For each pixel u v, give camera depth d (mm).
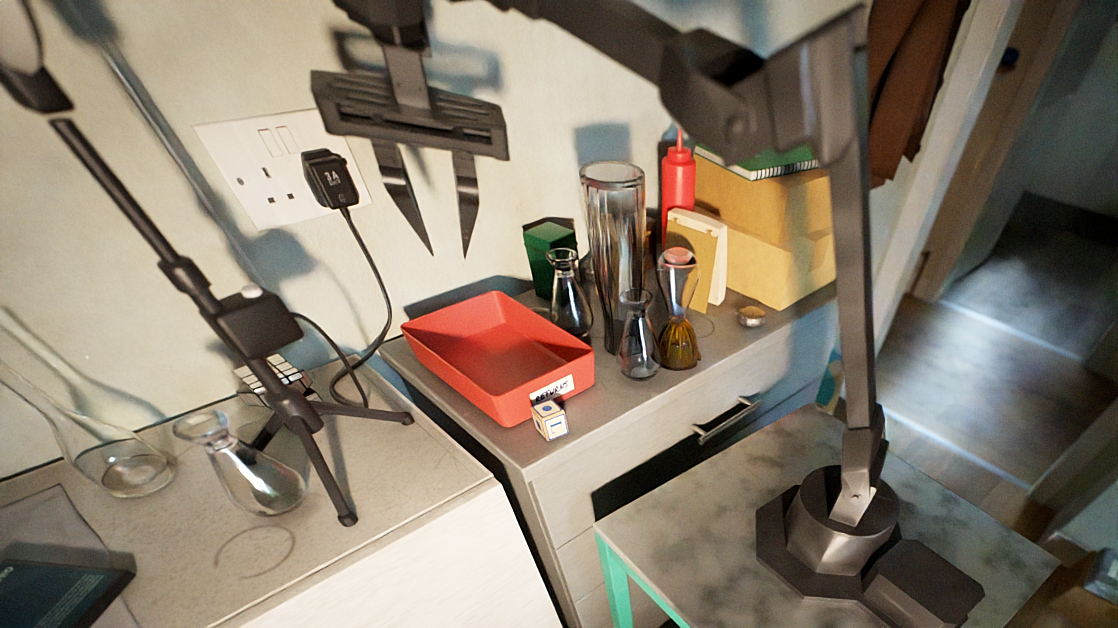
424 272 672
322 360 652
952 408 2008
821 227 757
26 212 423
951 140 1287
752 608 540
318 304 610
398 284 659
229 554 465
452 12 531
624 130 744
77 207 440
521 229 728
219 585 446
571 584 810
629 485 745
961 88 1210
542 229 700
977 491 1734
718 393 760
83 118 414
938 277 2427
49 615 407
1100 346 2151
